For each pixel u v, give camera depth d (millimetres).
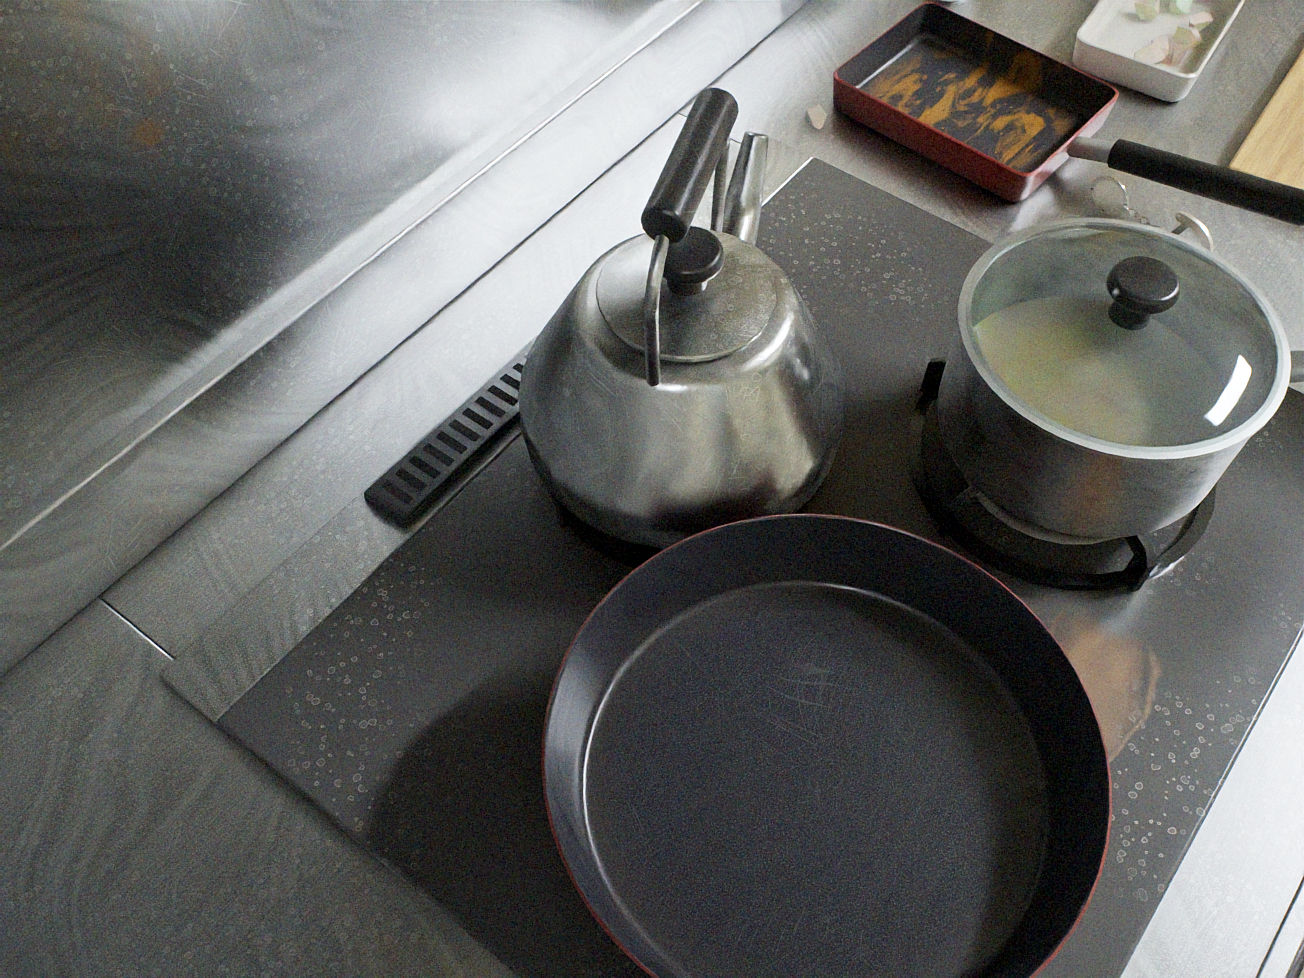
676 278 598
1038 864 573
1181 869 620
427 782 636
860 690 623
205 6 570
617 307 618
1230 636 687
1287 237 881
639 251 640
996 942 552
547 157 842
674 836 579
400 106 714
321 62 646
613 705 618
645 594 621
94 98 548
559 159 855
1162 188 910
